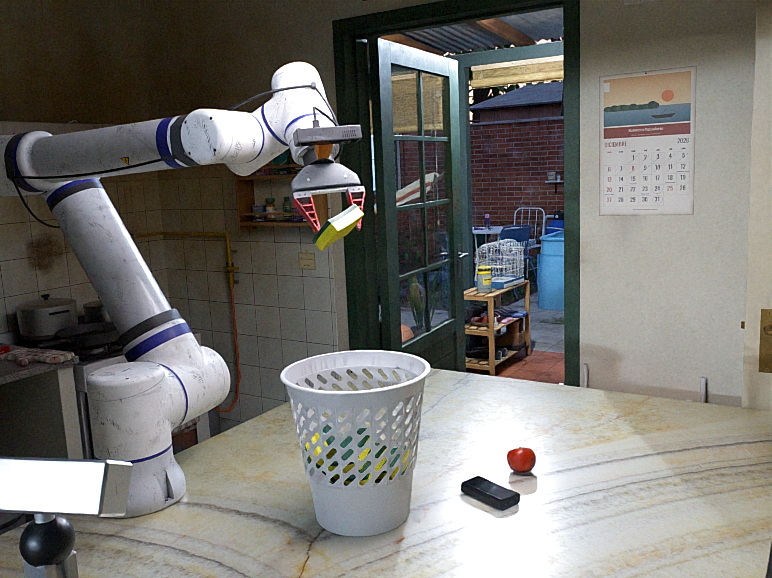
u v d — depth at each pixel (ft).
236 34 10.358
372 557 4.164
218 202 11.062
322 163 4.497
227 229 11.051
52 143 4.818
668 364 7.820
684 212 7.478
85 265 5.414
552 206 35.610
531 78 17.444
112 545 4.429
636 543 4.190
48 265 10.175
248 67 10.336
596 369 8.266
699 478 4.992
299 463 5.546
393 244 10.386
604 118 7.765
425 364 4.582
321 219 9.825
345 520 4.383
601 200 7.918
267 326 10.924
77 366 8.433
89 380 4.785
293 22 9.782
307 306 10.432
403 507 4.508
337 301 10.144
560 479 5.071
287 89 4.510
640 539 4.232
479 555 4.135
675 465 5.218
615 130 7.724
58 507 1.190
